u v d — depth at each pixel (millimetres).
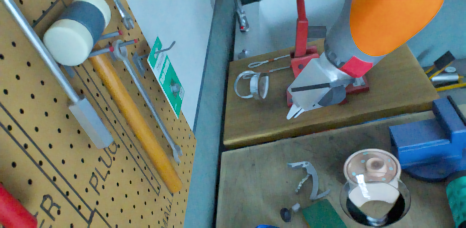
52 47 436
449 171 833
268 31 2020
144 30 810
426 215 792
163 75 685
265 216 911
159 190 663
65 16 444
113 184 532
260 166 1037
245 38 1703
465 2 2241
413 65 1160
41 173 406
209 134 1099
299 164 985
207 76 1212
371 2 603
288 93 1216
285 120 1147
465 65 2413
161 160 601
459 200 723
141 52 715
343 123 1097
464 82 2269
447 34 2369
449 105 826
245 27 1679
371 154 858
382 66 1201
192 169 906
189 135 865
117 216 524
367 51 651
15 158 377
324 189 918
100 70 500
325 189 917
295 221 876
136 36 709
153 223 618
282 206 917
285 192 946
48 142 426
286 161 1022
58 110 454
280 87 1280
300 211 892
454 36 2376
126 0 701
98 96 543
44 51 413
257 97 1220
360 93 1137
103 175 513
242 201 965
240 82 1376
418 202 819
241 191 991
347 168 847
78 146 475
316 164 983
